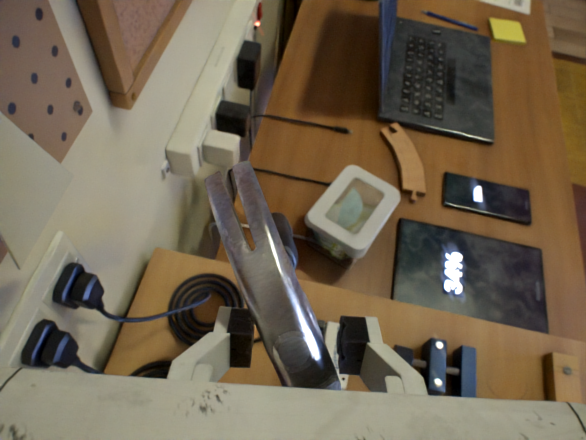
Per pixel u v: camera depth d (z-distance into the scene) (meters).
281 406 0.130
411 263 0.717
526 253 0.746
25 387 0.127
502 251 0.744
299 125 0.855
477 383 0.527
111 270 0.498
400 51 0.970
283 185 0.781
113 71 0.376
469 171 0.837
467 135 0.864
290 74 0.925
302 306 0.162
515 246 0.751
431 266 0.717
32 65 0.266
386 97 0.893
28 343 0.342
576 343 0.564
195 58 0.619
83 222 0.412
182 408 0.126
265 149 0.818
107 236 0.469
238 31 0.706
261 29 1.022
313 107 0.883
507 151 0.872
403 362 0.161
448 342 0.550
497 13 1.108
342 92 0.912
